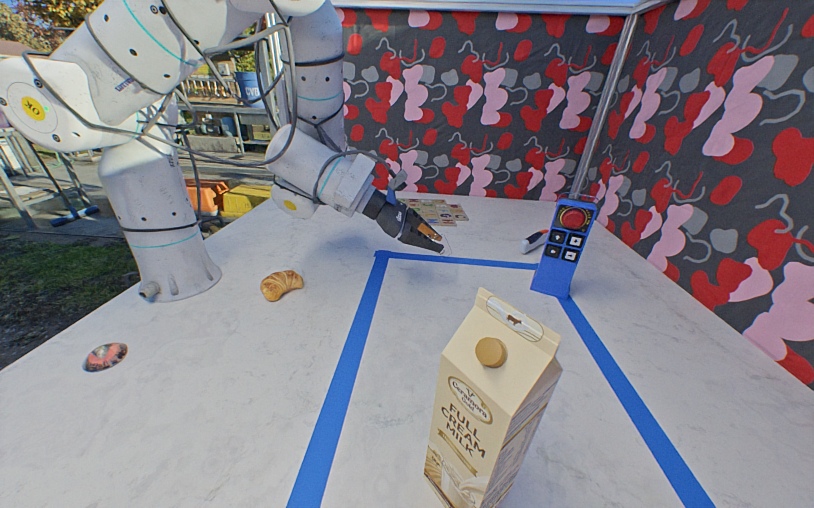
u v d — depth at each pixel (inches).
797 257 20.85
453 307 25.59
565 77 44.12
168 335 21.44
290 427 16.02
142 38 14.57
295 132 21.63
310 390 18.02
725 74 27.08
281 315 23.80
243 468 14.22
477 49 43.51
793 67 21.99
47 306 72.34
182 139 240.61
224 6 14.20
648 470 14.87
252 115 230.00
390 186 22.74
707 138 28.32
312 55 18.68
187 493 13.26
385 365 19.89
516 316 9.00
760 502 13.86
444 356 10.15
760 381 20.00
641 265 33.58
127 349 20.07
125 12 14.04
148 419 16.08
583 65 43.23
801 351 20.23
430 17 42.27
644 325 24.54
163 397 17.23
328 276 29.01
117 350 19.45
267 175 186.75
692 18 31.10
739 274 24.52
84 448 14.70
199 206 26.06
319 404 17.25
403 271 30.38
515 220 44.21
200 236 26.02
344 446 15.28
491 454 9.48
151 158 21.20
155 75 16.02
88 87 15.76
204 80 233.39
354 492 13.55
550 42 42.33
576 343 22.41
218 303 24.78
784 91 22.43
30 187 117.68
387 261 32.02
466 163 51.25
